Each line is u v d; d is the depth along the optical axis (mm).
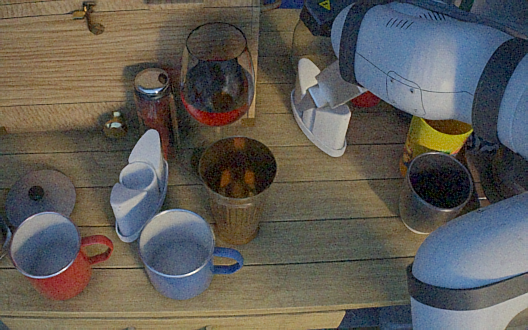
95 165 766
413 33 425
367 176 771
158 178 707
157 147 690
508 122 377
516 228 353
